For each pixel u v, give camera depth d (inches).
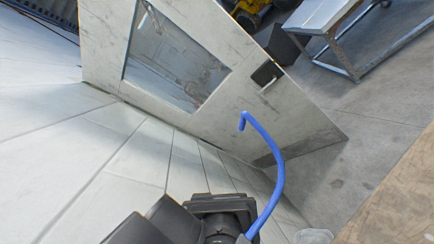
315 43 83.47
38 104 21.86
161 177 23.37
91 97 33.99
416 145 10.63
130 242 2.88
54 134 18.78
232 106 40.25
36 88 24.96
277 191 5.13
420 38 43.79
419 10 47.76
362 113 46.59
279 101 37.29
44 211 11.70
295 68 87.32
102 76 36.84
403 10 51.99
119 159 21.52
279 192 5.09
